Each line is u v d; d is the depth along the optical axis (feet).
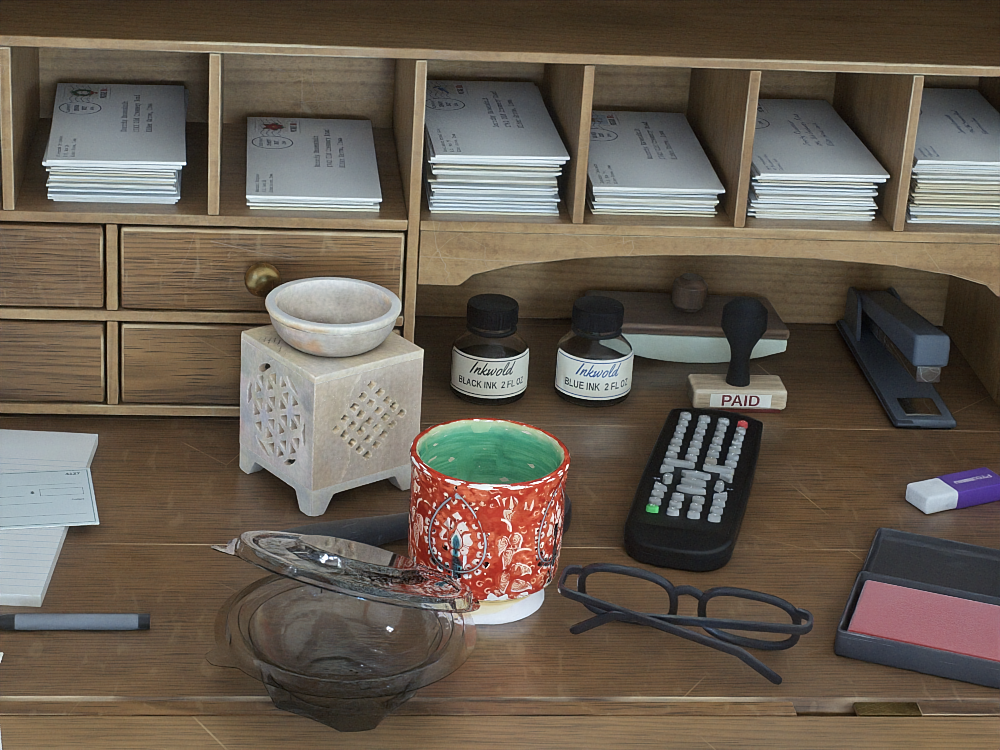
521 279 5.357
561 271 5.358
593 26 4.725
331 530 4.265
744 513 4.516
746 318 4.888
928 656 4.010
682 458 4.636
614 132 5.015
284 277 4.666
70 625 3.982
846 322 5.414
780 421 4.958
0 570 4.126
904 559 4.393
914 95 4.634
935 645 4.030
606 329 4.913
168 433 4.728
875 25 4.861
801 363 5.253
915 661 4.022
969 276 4.811
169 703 3.803
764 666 3.941
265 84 5.115
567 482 4.631
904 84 4.681
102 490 4.481
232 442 4.707
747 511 4.561
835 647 4.064
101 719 3.748
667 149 4.929
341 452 4.415
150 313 4.670
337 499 4.504
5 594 4.052
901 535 4.458
